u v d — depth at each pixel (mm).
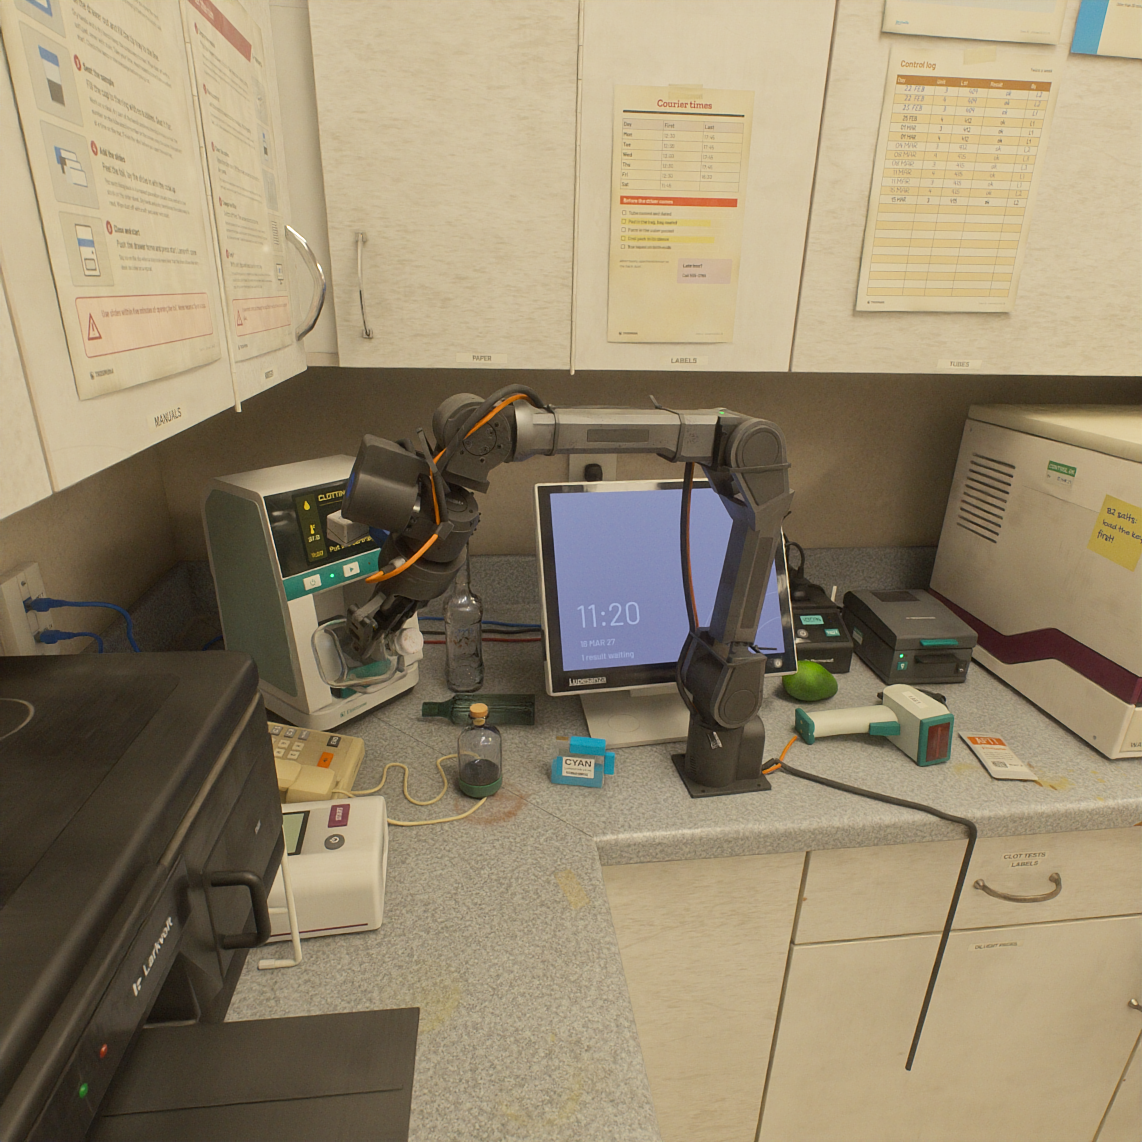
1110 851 918
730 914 877
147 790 321
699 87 805
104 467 373
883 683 1108
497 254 842
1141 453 869
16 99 307
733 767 854
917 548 1402
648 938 874
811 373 1269
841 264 893
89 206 361
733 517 787
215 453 1195
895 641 1073
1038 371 975
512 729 969
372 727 966
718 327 901
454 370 1194
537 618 1298
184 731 365
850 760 922
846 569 1394
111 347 380
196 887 343
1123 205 909
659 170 830
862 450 1333
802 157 844
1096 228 915
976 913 929
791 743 947
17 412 303
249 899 416
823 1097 1028
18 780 325
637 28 778
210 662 432
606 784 866
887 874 885
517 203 825
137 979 283
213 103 542
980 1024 1012
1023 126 860
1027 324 950
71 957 245
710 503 979
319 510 891
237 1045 326
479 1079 540
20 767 334
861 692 1081
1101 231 917
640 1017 923
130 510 1084
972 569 1171
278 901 626
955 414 1330
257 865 431
